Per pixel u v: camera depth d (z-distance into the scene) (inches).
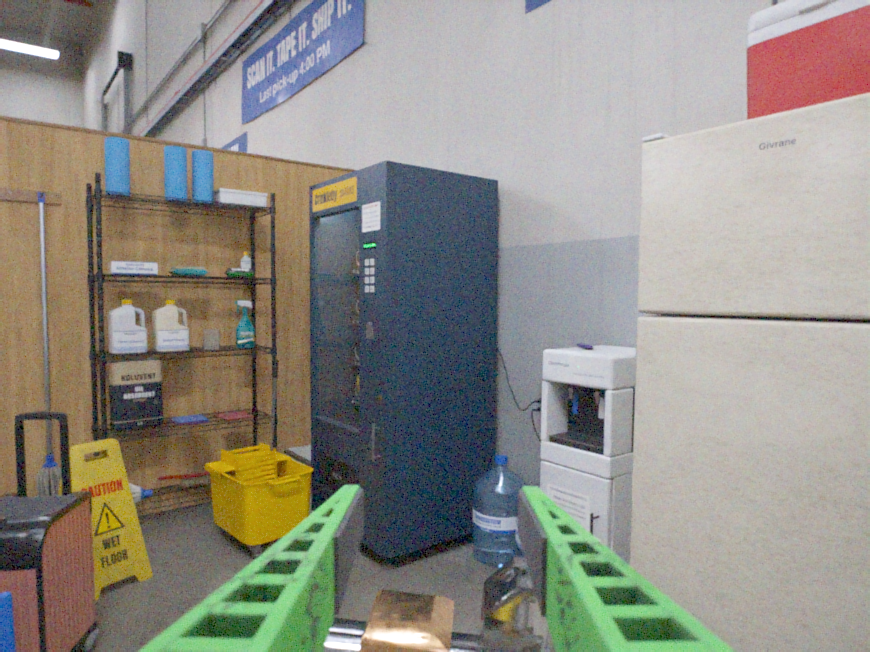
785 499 50.46
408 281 102.29
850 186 45.86
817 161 47.66
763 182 51.11
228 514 111.10
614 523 79.58
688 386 57.33
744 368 52.96
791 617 50.26
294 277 148.71
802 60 55.82
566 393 89.45
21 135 112.25
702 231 55.70
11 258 112.38
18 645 65.09
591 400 86.57
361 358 106.80
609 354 79.59
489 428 116.07
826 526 47.94
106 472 98.25
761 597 52.26
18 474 75.23
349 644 57.31
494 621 54.86
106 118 484.27
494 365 116.02
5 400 112.93
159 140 127.38
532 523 4.92
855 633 46.40
